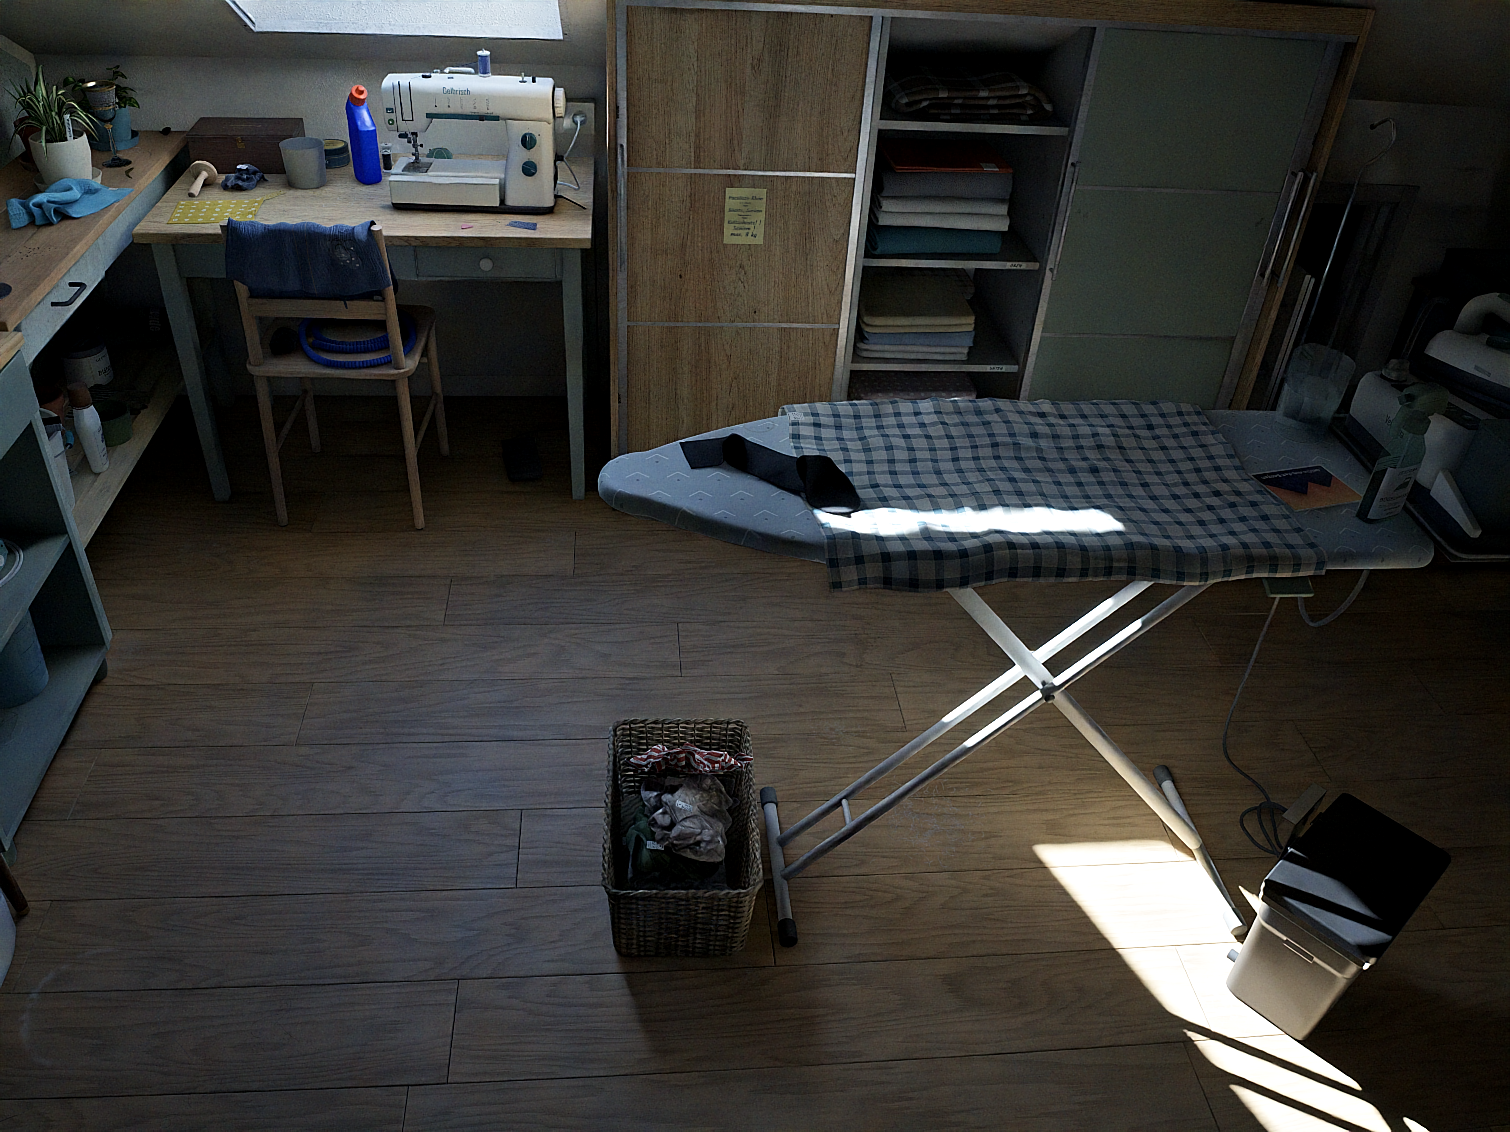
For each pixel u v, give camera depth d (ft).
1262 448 6.184
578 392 9.991
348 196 9.557
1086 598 9.882
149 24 9.090
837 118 8.833
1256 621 9.762
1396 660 9.451
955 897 7.319
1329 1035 6.662
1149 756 8.414
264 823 7.461
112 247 8.898
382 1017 6.430
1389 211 11.775
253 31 9.288
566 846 7.466
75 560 7.898
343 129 10.398
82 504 8.677
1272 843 7.759
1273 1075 6.444
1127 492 5.726
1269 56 8.742
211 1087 6.040
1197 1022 6.692
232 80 10.064
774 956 6.908
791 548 5.279
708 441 5.889
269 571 9.537
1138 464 5.956
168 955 6.649
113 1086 6.005
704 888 7.103
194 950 6.687
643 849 6.901
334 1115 5.968
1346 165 11.451
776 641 9.204
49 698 7.871
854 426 6.091
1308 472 5.985
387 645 8.900
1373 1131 6.201
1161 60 8.693
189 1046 6.214
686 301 9.588
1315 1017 6.449
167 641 8.786
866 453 5.879
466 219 9.282
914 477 5.724
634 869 6.950
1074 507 5.585
